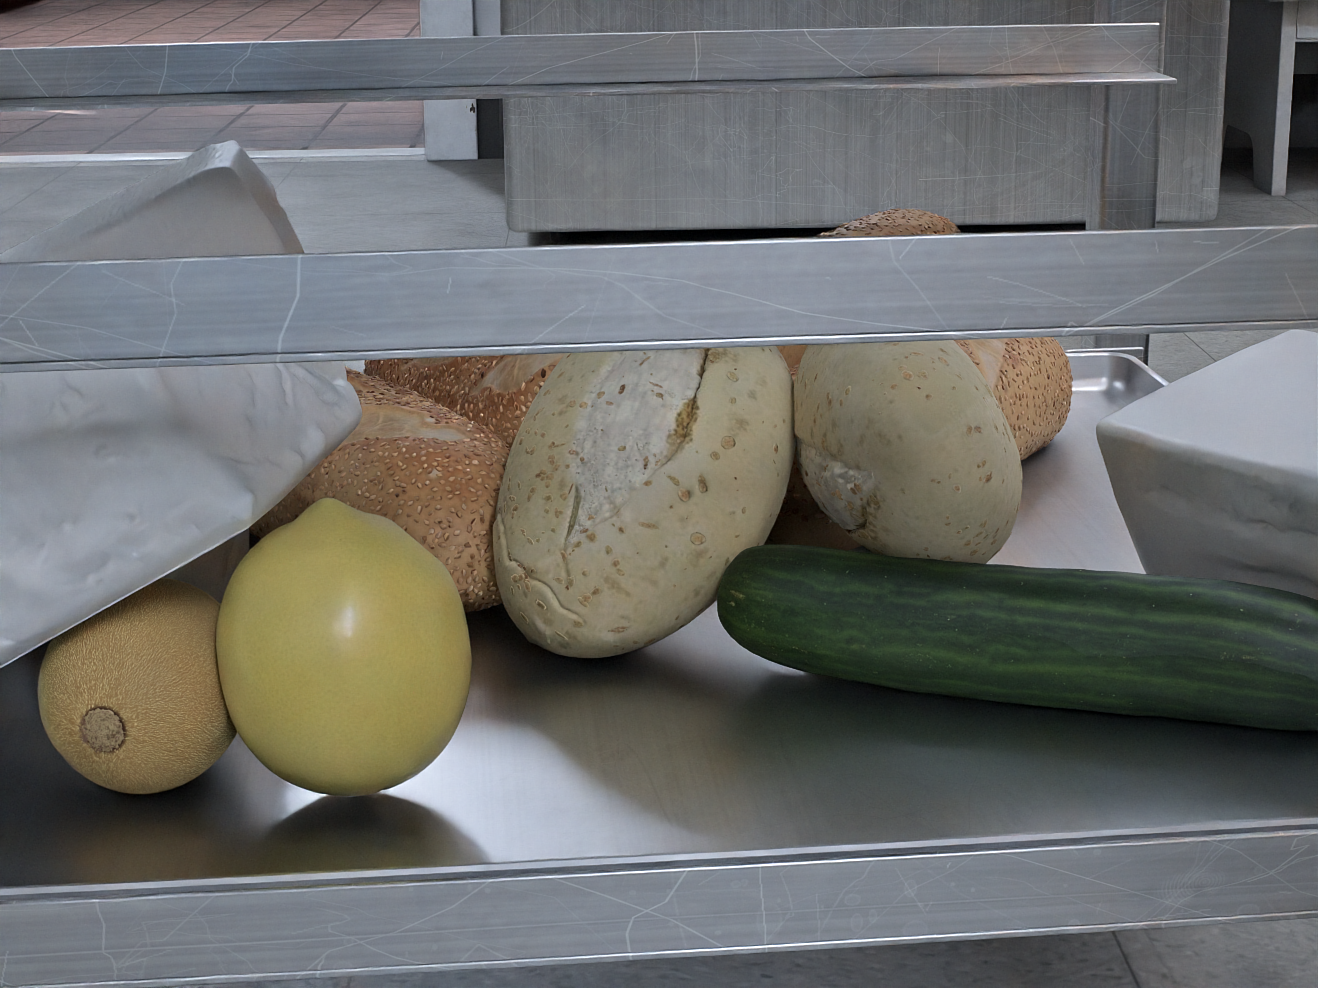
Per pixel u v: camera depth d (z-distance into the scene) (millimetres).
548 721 601
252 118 3436
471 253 437
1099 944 876
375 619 518
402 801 553
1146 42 910
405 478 670
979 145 2186
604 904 481
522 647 656
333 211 2584
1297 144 2998
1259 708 576
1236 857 493
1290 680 571
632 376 641
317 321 438
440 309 439
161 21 5254
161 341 436
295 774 532
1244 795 550
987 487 601
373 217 2540
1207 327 456
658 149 2179
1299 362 678
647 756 578
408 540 536
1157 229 449
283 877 479
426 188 2740
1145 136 924
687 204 2196
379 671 518
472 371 740
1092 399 928
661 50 892
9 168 2961
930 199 2201
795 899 485
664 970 861
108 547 513
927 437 590
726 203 2196
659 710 608
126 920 471
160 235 757
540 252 438
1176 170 2199
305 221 2521
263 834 535
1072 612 589
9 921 468
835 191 2196
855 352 612
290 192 2725
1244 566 640
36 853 526
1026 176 2197
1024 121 2181
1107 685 587
